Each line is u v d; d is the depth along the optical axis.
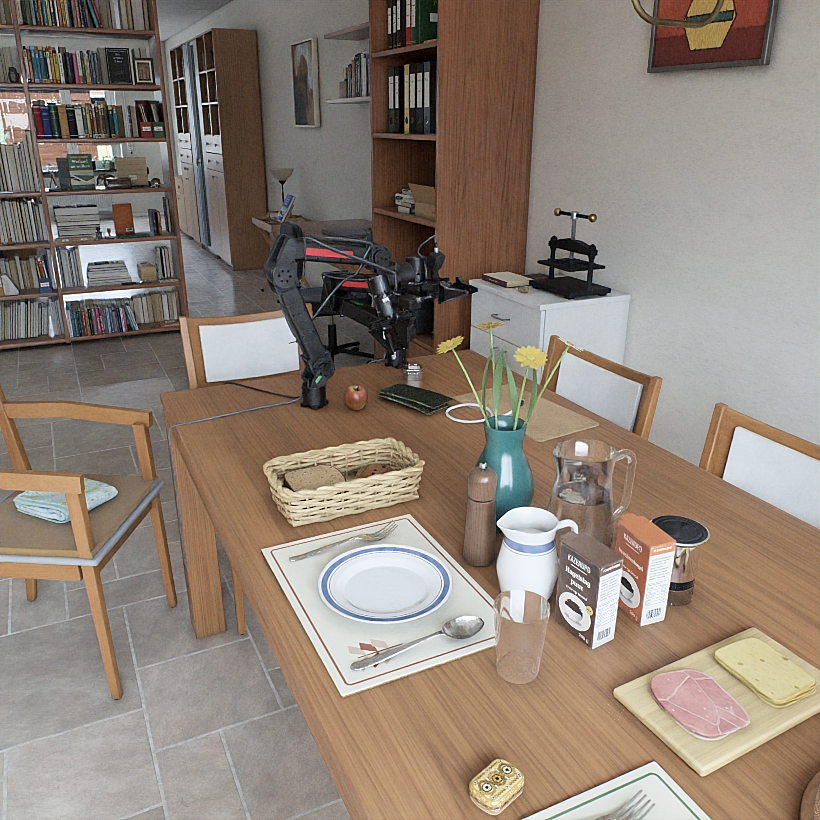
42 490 1.746
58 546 1.836
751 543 1.304
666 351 2.892
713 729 0.871
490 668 1.003
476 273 3.549
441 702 0.943
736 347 2.585
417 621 1.089
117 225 5.217
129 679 2.054
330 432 1.763
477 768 0.846
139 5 4.780
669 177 2.737
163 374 4.539
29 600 2.381
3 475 1.731
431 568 1.187
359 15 4.931
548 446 1.693
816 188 2.223
